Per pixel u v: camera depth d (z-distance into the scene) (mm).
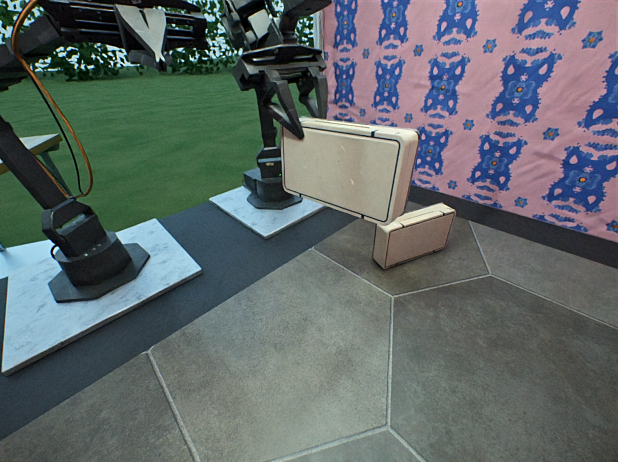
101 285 610
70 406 415
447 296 560
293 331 507
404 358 452
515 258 648
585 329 479
